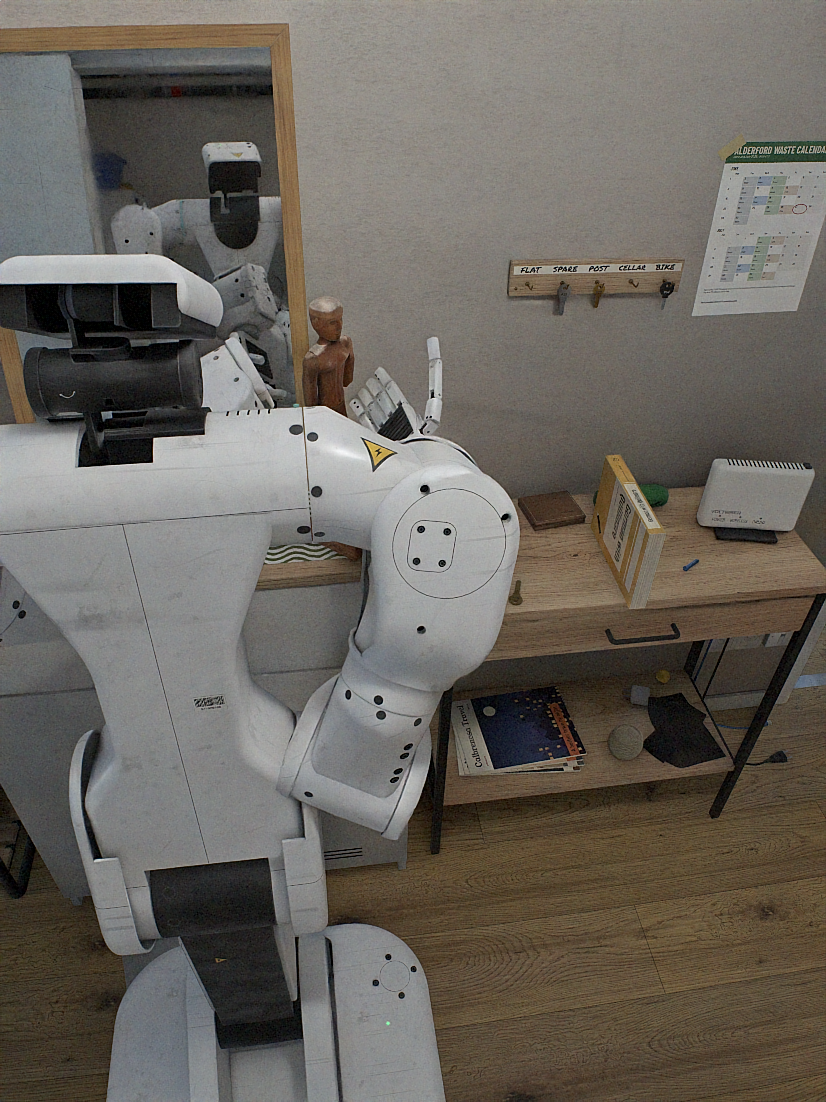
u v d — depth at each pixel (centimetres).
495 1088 151.6
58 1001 161.6
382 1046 123.4
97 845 76.7
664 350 148.9
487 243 131.3
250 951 88.4
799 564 150.4
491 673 201.6
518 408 152.7
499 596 58.3
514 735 187.8
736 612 148.5
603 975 168.6
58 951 169.4
